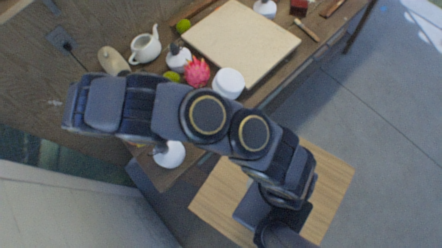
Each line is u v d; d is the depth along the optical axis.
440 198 1.296
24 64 0.655
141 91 0.189
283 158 0.253
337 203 0.578
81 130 0.191
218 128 0.211
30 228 0.538
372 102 1.630
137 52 0.825
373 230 1.290
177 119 0.199
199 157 0.718
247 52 0.777
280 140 0.259
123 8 0.796
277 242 0.241
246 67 0.752
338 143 1.542
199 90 0.207
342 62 1.799
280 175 0.249
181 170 0.704
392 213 1.311
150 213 1.419
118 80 0.192
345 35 1.667
